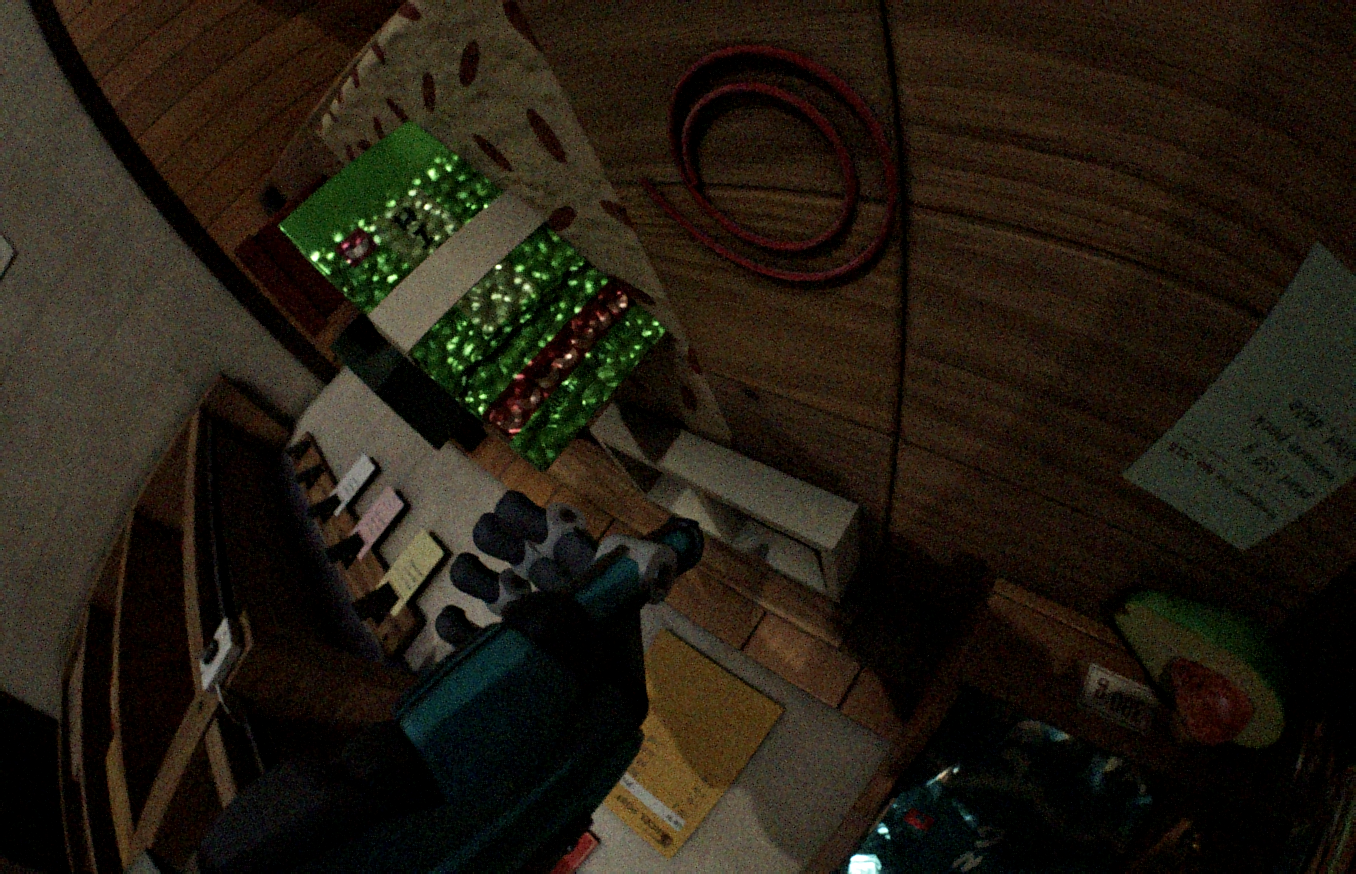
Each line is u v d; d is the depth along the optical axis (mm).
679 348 251
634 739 67
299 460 815
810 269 151
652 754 353
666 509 435
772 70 99
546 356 215
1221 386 72
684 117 128
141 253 556
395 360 488
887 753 272
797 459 269
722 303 197
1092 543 152
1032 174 79
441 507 612
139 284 574
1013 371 126
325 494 707
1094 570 161
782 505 281
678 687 383
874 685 325
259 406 857
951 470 185
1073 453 130
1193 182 51
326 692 327
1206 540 103
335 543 624
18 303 329
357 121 246
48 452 459
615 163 163
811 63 90
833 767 307
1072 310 97
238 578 440
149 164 490
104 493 597
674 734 359
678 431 342
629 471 414
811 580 346
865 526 282
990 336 123
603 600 73
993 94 71
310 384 976
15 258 293
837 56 87
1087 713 160
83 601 554
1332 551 53
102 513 597
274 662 283
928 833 198
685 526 96
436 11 132
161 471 681
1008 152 80
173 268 628
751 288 178
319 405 958
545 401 212
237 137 623
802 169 121
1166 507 111
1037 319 107
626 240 200
